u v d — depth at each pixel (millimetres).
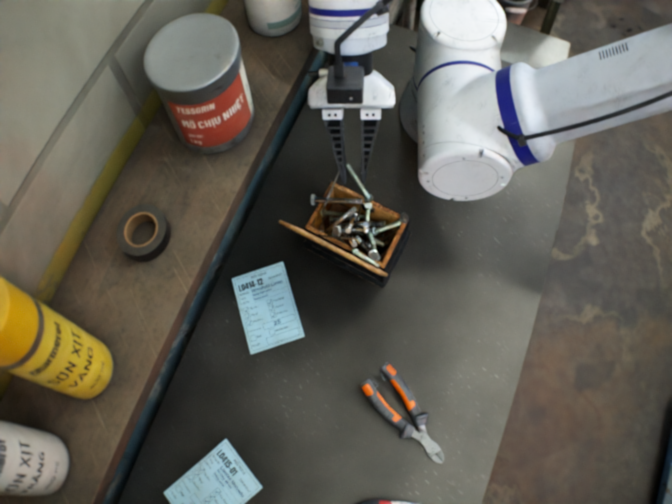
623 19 2411
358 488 903
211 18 589
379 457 922
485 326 1005
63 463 511
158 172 658
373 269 860
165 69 564
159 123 686
